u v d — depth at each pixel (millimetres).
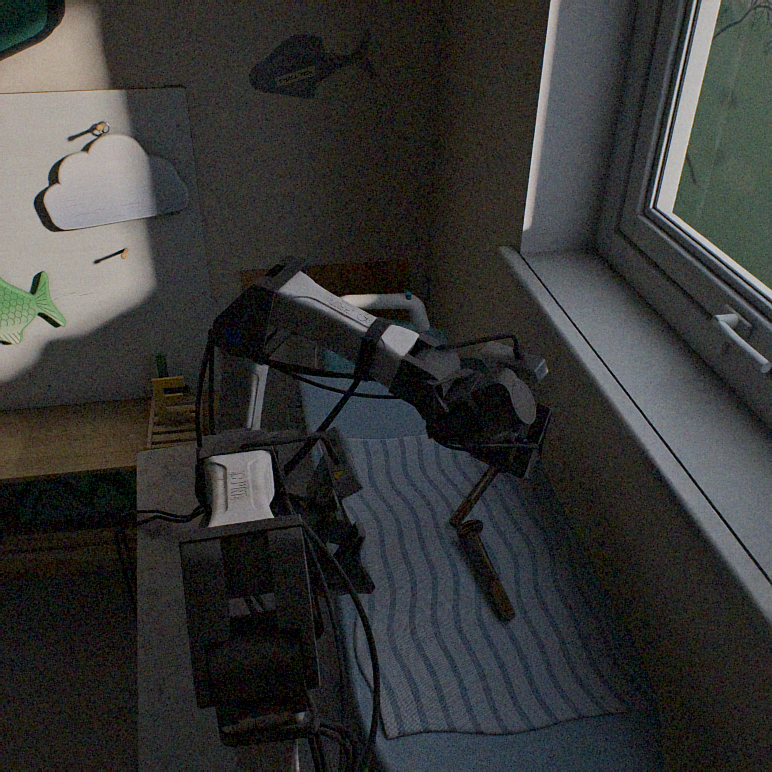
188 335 2145
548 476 1413
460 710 904
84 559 2173
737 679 869
